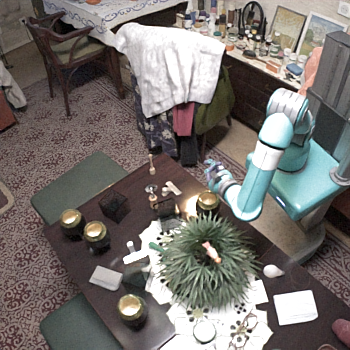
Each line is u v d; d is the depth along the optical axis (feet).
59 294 5.084
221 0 7.123
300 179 3.424
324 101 3.407
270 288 3.148
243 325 2.858
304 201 3.230
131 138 7.525
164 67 5.086
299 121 2.226
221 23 6.699
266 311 2.990
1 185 6.699
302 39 6.110
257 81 6.322
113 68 7.792
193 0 8.160
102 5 7.004
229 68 6.746
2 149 7.506
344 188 3.467
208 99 5.263
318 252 5.417
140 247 3.527
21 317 4.797
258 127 7.099
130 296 2.791
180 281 2.941
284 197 3.322
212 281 2.939
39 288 5.151
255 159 2.377
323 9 5.527
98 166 5.128
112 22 6.703
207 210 3.453
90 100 8.624
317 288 3.107
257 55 6.455
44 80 9.519
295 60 6.046
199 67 4.952
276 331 2.852
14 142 7.651
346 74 2.959
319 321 2.876
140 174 4.229
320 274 5.141
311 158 3.623
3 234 5.880
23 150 7.436
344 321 2.714
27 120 8.211
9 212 6.230
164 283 3.238
